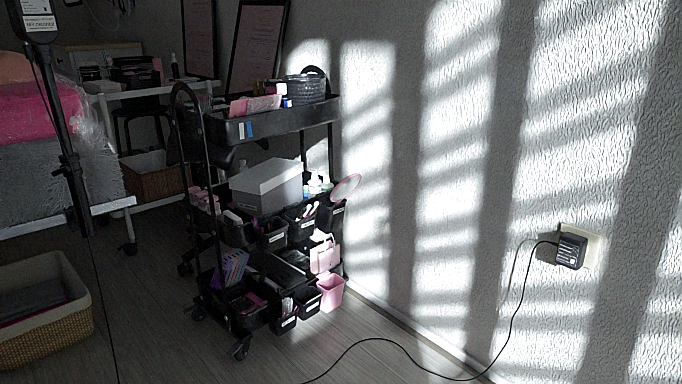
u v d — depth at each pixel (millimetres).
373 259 1492
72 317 1331
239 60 1699
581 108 864
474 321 1217
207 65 1985
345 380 1219
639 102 787
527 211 1009
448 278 1251
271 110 1120
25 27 792
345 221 1559
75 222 1022
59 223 1036
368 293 1543
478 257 1150
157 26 2436
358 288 1582
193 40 2048
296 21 1480
